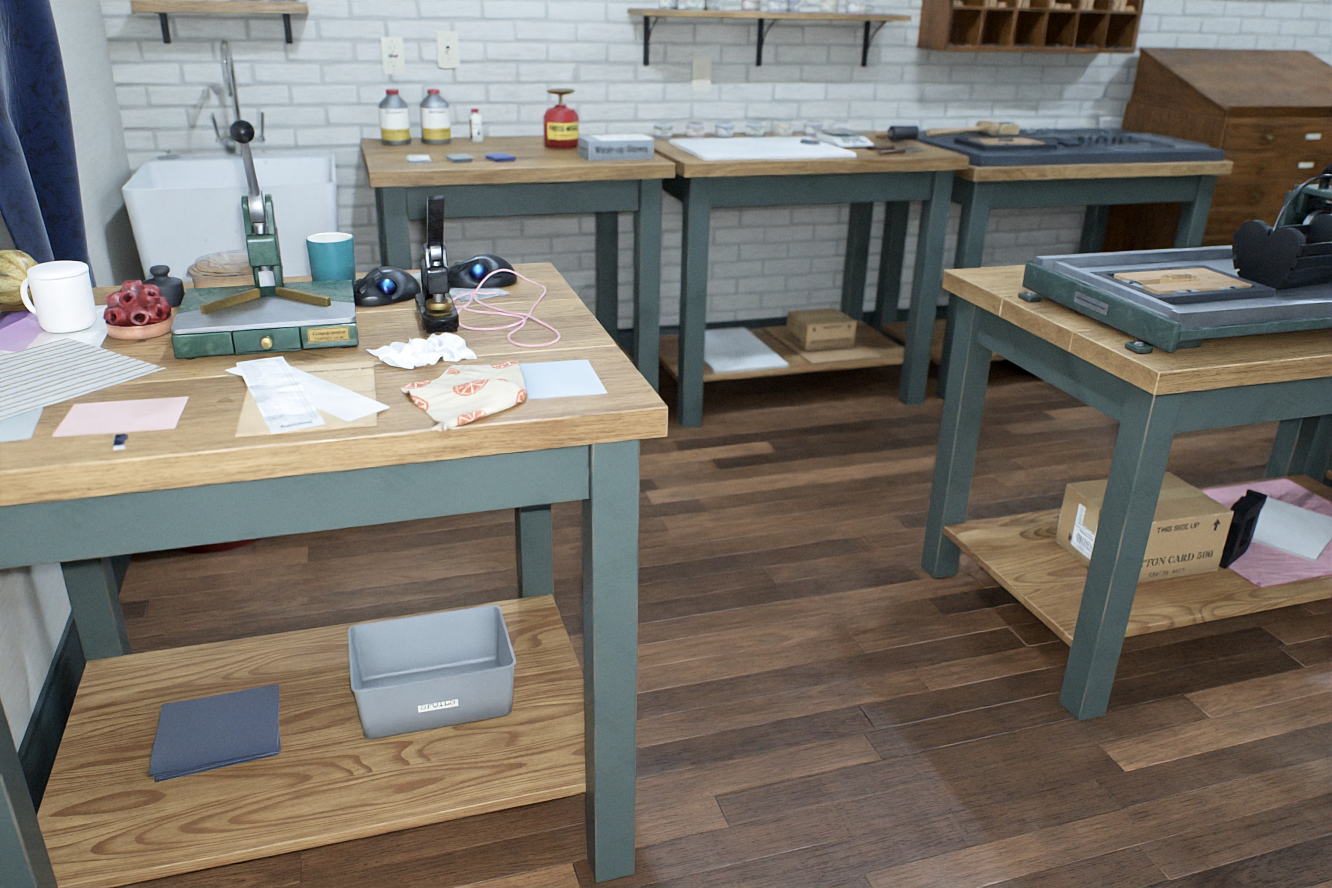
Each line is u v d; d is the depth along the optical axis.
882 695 2.237
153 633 2.374
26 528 1.241
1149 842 1.865
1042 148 3.625
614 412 1.372
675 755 2.047
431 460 1.319
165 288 1.724
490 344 1.609
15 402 1.345
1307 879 1.792
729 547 2.808
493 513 2.951
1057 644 2.428
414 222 3.630
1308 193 2.373
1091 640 2.105
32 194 1.939
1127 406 1.937
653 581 2.639
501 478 1.408
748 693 2.232
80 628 1.986
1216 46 4.343
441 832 1.846
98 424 1.288
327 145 3.442
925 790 1.974
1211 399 1.937
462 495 1.401
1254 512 2.460
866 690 2.252
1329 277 2.146
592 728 1.626
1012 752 2.079
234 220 2.876
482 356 1.557
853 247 4.063
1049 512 2.697
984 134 3.940
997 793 1.971
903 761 2.047
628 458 1.439
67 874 1.536
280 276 1.670
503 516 2.936
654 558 2.744
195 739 1.791
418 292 1.831
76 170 2.054
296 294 1.622
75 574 1.941
